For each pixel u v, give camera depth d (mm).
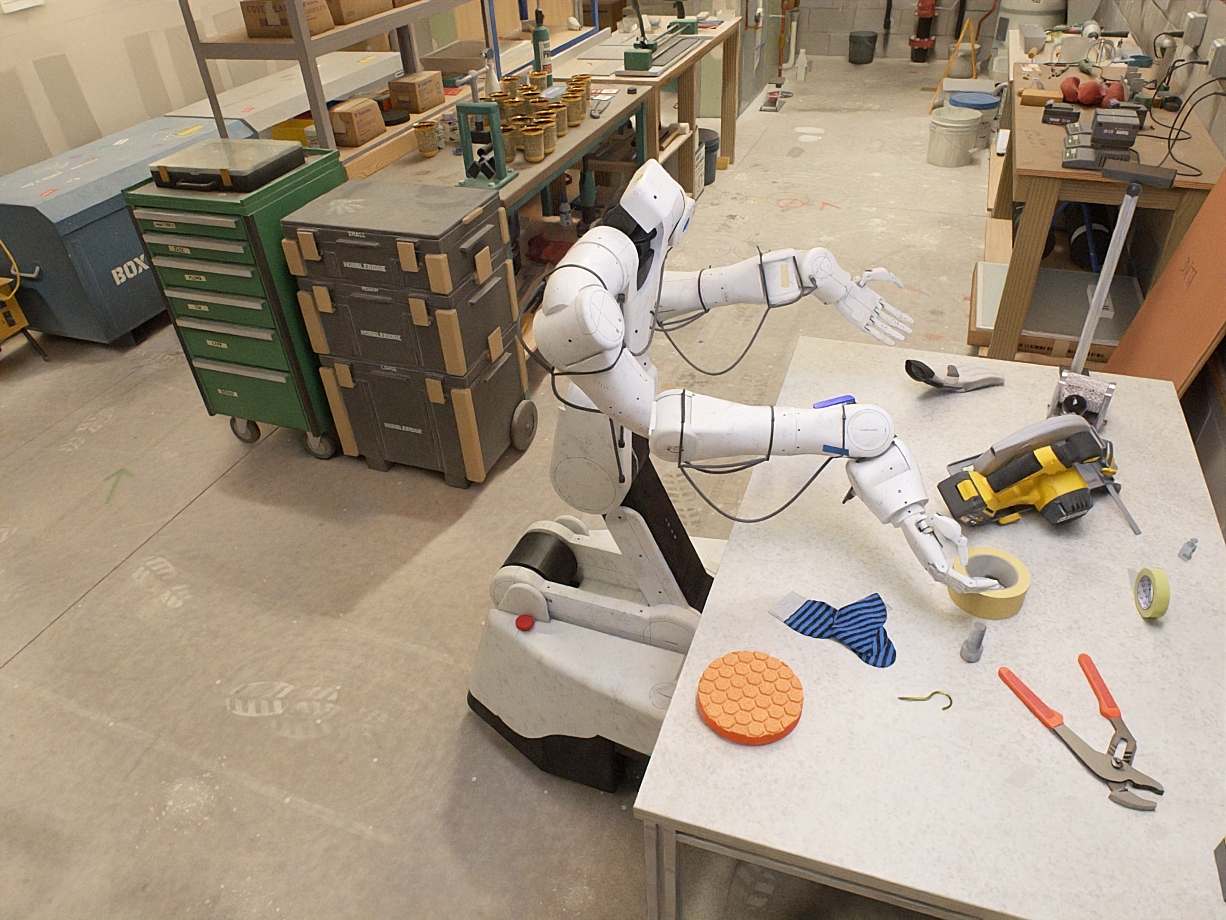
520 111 3201
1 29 3661
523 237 4037
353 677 2237
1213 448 2245
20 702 2220
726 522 2654
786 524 1519
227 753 2065
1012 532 1470
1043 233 2662
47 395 3521
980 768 1112
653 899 1259
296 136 2996
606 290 1208
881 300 1738
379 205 2492
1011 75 3783
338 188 2639
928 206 4678
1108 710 1157
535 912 1721
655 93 3789
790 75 7244
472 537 2660
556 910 1722
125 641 2379
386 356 2614
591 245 1250
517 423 2903
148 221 2570
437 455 2798
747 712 1174
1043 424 1413
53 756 2079
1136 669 1223
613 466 1539
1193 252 2358
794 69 7414
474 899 1749
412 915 1728
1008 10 6620
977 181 4959
